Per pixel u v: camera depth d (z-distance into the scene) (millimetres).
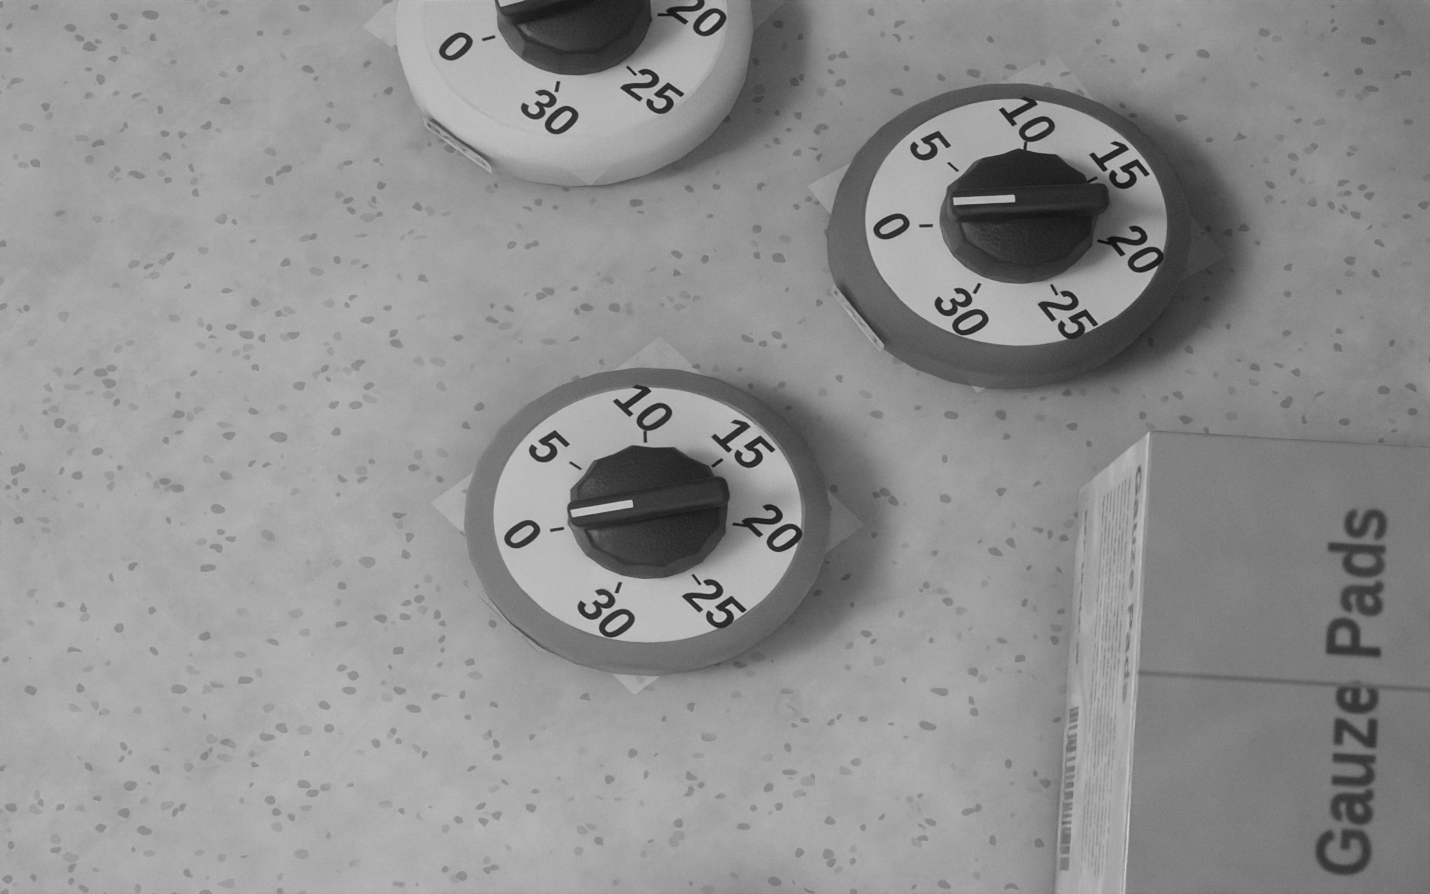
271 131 759
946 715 740
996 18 768
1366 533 648
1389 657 644
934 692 741
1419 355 757
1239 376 755
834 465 749
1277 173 764
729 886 732
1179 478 649
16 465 744
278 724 736
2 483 743
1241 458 650
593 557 704
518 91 729
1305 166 764
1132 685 643
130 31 762
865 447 750
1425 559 648
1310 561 647
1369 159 765
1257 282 759
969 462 750
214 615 740
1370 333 758
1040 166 712
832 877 733
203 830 731
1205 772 639
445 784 735
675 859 733
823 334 754
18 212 754
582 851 733
